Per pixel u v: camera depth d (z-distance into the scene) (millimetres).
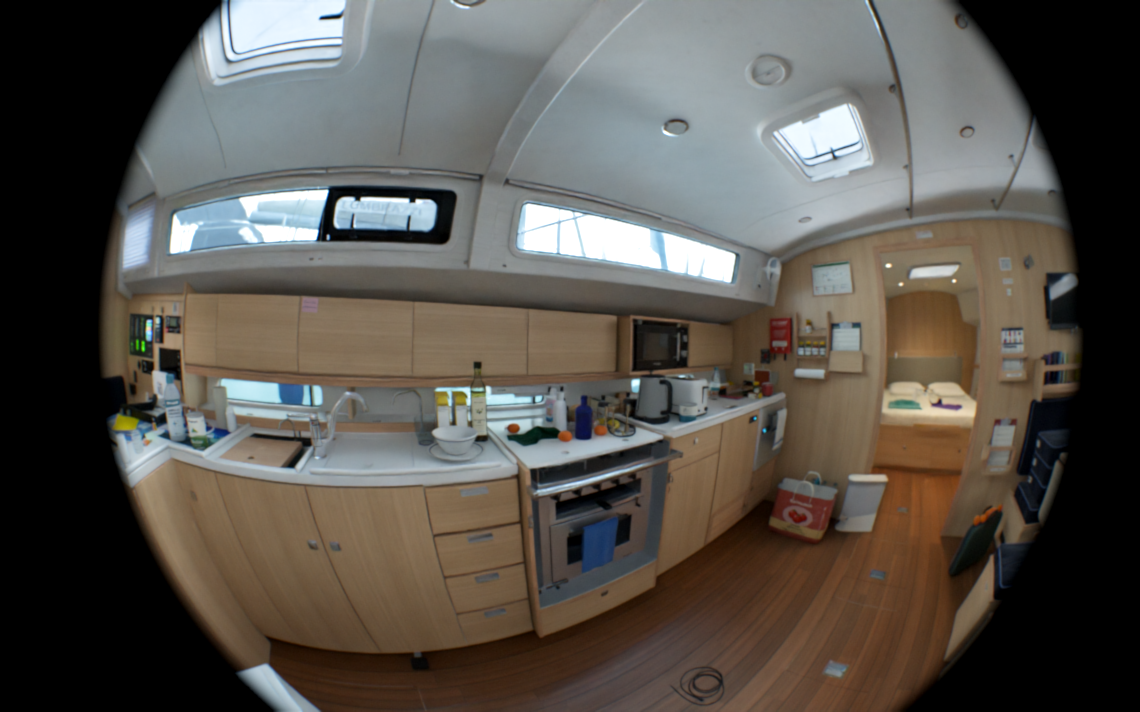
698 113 752
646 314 1902
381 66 432
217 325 556
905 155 605
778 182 1093
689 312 1997
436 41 421
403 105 598
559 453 959
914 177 700
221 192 423
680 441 1241
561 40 492
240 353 639
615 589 978
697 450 1313
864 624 451
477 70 551
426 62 477
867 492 1199
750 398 1857
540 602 828
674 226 1473
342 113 527
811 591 850
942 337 2343
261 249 618
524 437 1101
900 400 1989
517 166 969
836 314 1643
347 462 635
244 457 401
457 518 722
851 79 417
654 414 1333
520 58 537
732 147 905
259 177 520
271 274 698
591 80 637
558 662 685
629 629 886
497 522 788
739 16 364
